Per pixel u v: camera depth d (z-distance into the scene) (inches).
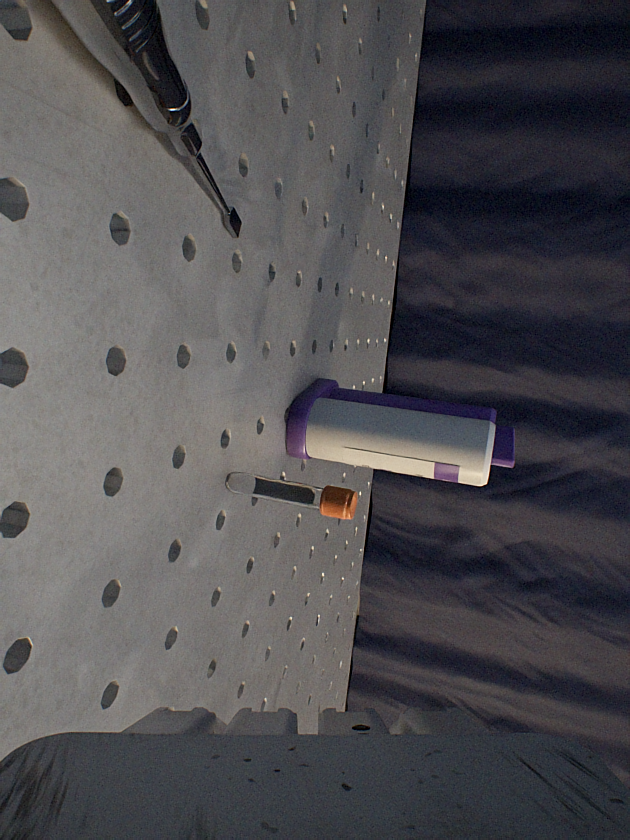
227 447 12.71
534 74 25.90
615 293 26.51
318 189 15.99
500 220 27.25
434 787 2.51
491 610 30.16
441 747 2.86
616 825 2.21
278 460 16.09
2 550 6.89
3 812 2.30
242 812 2.33
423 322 29.97
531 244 26.87
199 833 2.20
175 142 8.57
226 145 10.68
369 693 33.78
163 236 9.18
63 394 7.53
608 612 28.38
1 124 5.99
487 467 14.66
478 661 31.42
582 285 26.89
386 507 32.24
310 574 21.38
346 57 16.63
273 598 17.58
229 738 2.96
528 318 28.36
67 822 2.25
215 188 10.00
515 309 28.48
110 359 8.83
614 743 29.67
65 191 7.02
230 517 13.44
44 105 6.50
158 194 8.88
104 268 7.94
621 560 28.45
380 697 33.56
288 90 13.02
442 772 2.63
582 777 2.56
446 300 29.50
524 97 26.54
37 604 7.61
